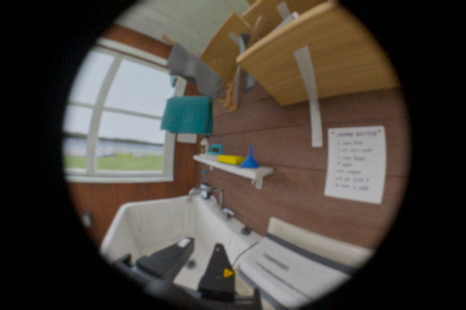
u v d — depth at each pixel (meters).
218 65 0.486
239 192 0.457
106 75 0.353
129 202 0.481
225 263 0.071
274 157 0.346
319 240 0.168
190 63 0.280
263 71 0.184
